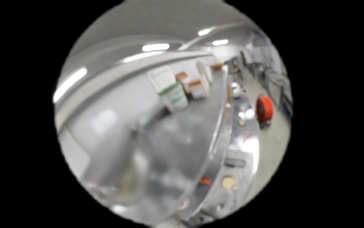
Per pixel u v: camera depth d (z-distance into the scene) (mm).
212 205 270
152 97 427
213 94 348
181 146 190
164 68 487
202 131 199
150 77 414
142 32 1194
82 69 767
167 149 203
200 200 190
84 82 174
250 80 3025
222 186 401
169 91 323
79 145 136
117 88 295
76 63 428
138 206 66
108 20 313
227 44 4327
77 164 100
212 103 288
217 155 375
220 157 353
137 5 305
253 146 526
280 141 464
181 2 421
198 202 183
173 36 2075
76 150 123
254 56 2594
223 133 481
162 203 73
